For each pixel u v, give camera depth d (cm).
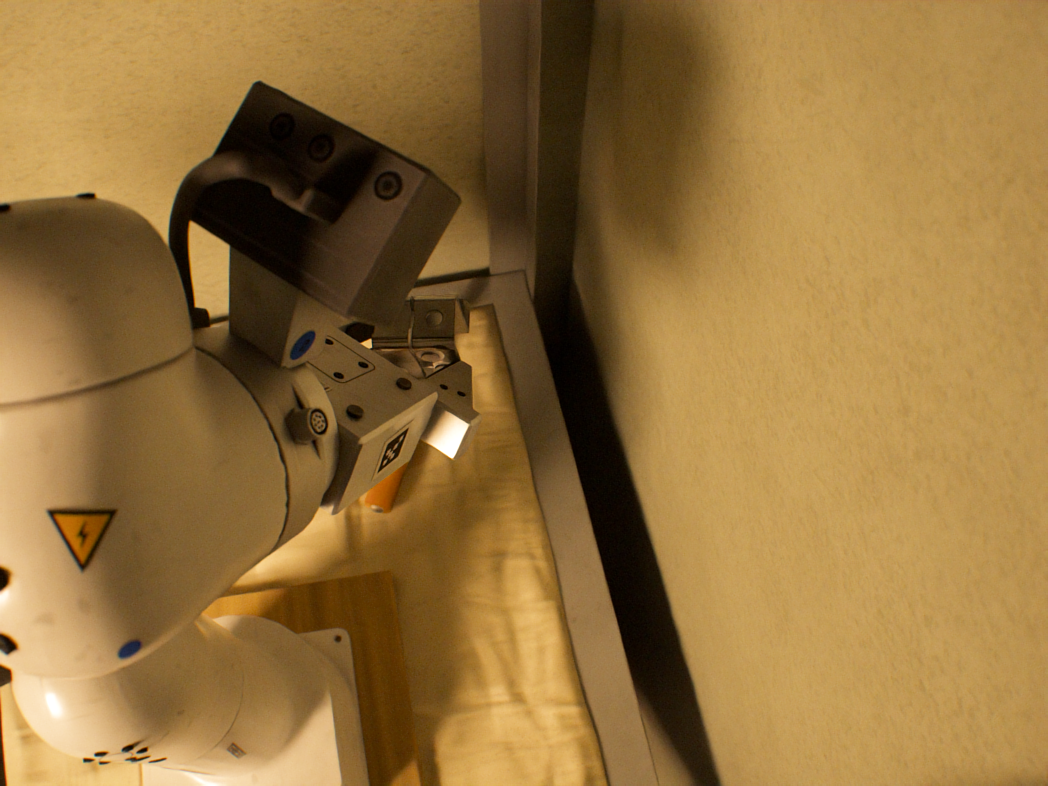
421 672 53.4
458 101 56.8
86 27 43.7
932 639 24.7
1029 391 18.5
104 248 16.4
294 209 20.8
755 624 42.3
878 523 27.5
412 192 20.2
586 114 60.0
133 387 16.7
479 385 65.6
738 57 31.9
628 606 78.3
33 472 15.2
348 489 26.5
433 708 52.1
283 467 21.9
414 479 61.1
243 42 48.0
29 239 15.3
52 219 15.9
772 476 37.0
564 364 91.8
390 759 49.0
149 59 47.1
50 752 48.9
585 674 53.8
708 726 55.0
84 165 52.8
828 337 29.2
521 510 59.9
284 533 22.9
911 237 22.7
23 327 14.8
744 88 32.1
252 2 45.7
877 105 22.9
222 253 64.6
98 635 16.2
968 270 20.2
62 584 15.5
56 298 15.3
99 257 16.2
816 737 35.6
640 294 54.6
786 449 34.9
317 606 54.3
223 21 46.3
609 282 62.9
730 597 46.0
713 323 41.5
